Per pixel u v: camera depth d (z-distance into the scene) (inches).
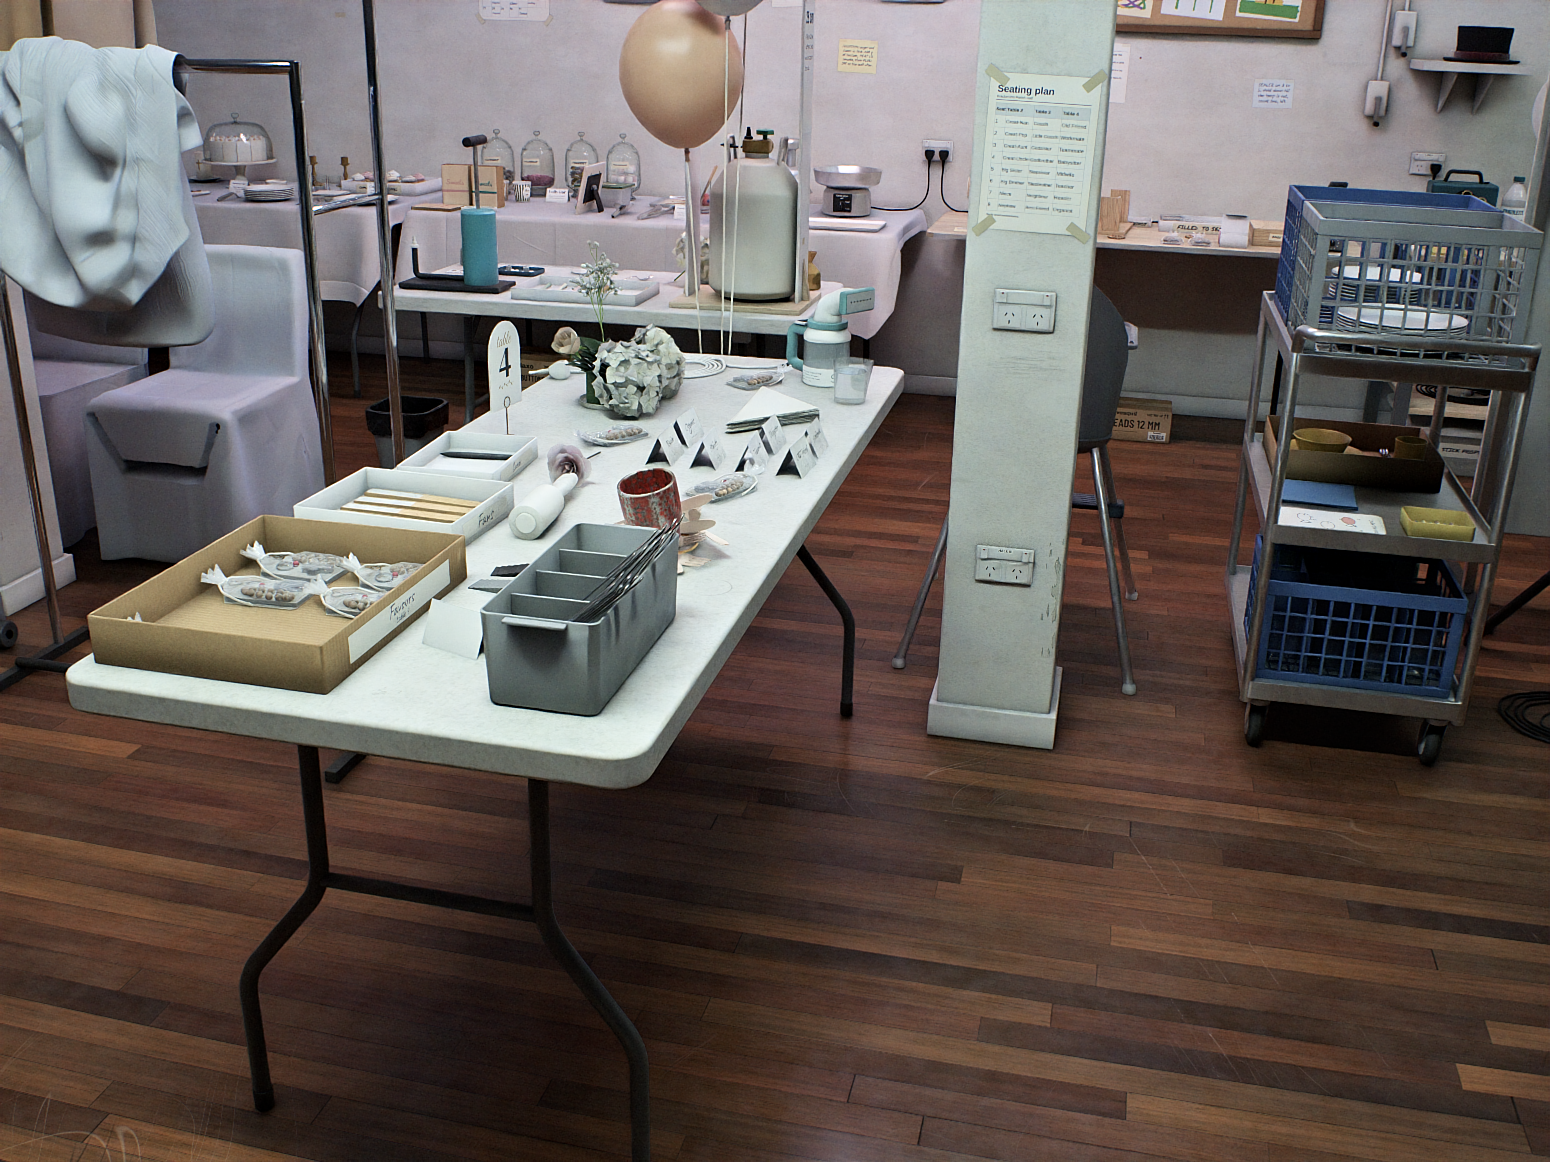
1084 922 97.79
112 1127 77.73
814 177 225.35
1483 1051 85.49
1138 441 209.39
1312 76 203.55
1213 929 97.17
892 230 198.76
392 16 232.14
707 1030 86.76
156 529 155.31
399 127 238.43
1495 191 189.95
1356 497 122.62
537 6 226.07
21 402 126.16
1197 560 163.76
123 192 102.13
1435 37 197.98
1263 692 118.16
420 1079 82.15
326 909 97.56
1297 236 119.03
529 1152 77.02
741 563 78.19
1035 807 112.02
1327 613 121.29
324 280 215.89
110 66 99.34
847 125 221.39
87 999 87.87
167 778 113.57
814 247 197.43
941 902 99.81
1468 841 107.96
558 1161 76.46
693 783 114.65
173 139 99.78
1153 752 120.70
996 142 105.53
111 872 101.00
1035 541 115.45
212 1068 82.46
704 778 115.43
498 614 60.03
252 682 63.07
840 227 197.08
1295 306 116.48
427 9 230.40
